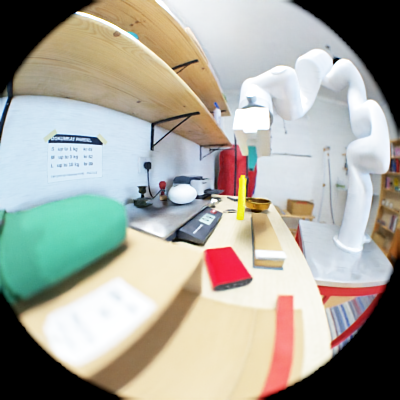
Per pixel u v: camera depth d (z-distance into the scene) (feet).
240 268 0.481
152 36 0.778
